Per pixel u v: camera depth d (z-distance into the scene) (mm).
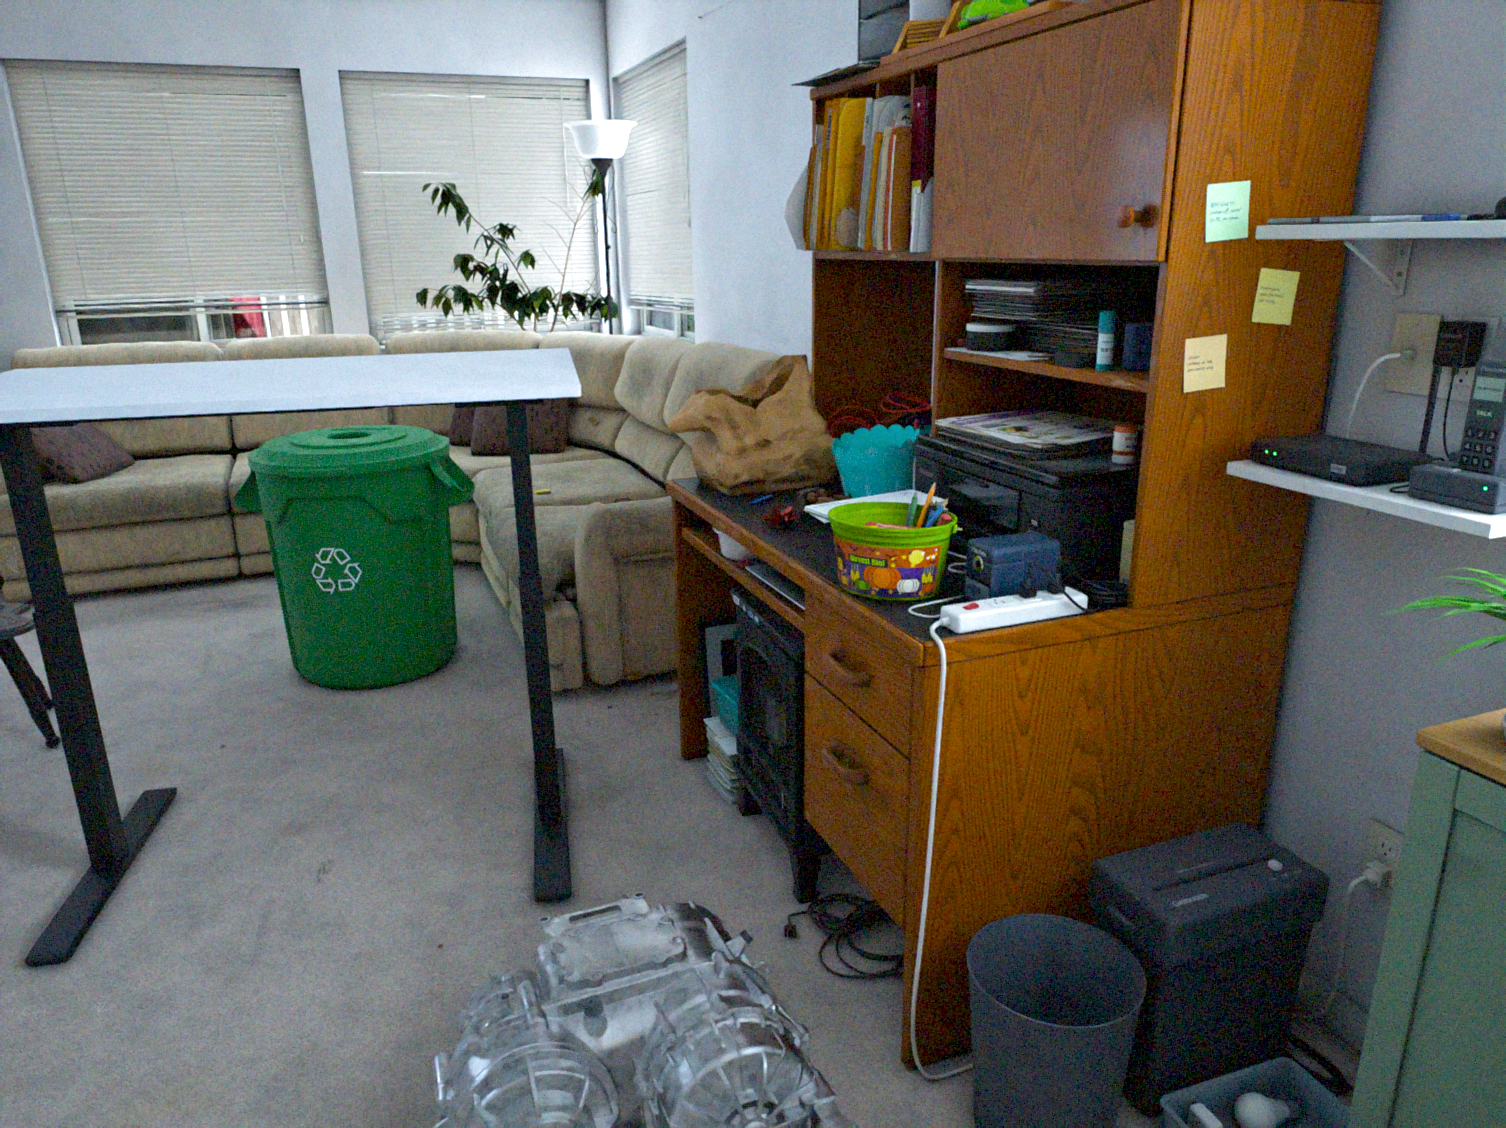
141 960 2027
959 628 1529
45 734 2885
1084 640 1606
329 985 1949
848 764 1792
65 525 3983
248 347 4658
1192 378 1537
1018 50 1685
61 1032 1844
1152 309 1957
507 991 1614
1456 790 1208
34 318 4620
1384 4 1499
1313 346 1607
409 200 5068
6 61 4368
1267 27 1421
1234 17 1398
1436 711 1557
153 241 4736
